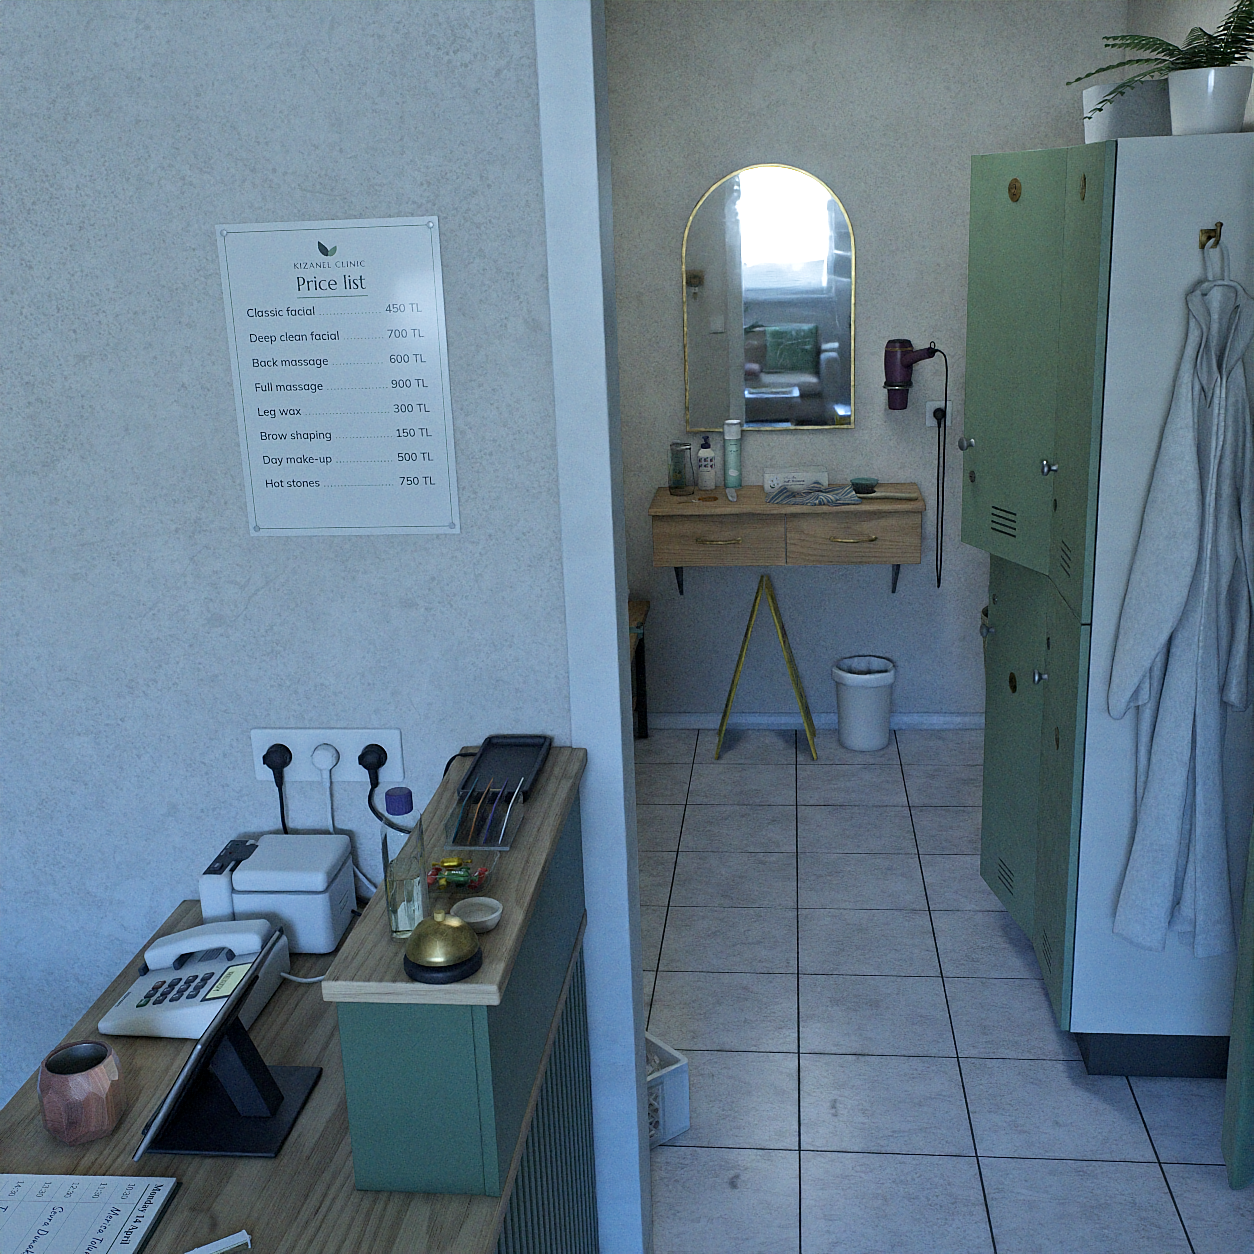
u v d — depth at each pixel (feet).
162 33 6.100
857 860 12.997
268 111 6.142
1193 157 8.047
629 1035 7.165
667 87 14.580
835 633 15.984
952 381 15.085
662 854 13.274
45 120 6.255
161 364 6.504
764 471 15.237
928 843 13.279
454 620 6.695
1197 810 8.486
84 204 6.339
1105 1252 8.099
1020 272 9.863
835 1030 10.361
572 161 6.027
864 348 15.089
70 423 6.629
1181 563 8.180
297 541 6.670
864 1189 8.692
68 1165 5.228
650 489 15.756
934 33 14.172
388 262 6.256
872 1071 9.859
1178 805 8.563
